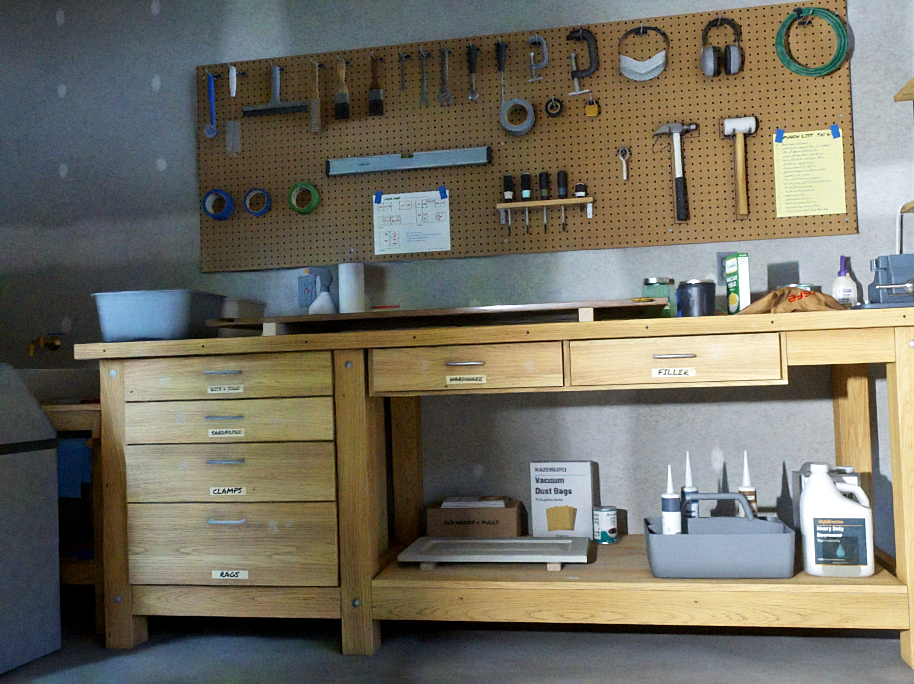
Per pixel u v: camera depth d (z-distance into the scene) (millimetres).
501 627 2625
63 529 3357
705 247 2944
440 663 2316
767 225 2885
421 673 2243
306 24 3232
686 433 2938
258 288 3237
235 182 3239
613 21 2998
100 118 3378
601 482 2985
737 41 2919
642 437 2964
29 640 2407
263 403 2459
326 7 3219
